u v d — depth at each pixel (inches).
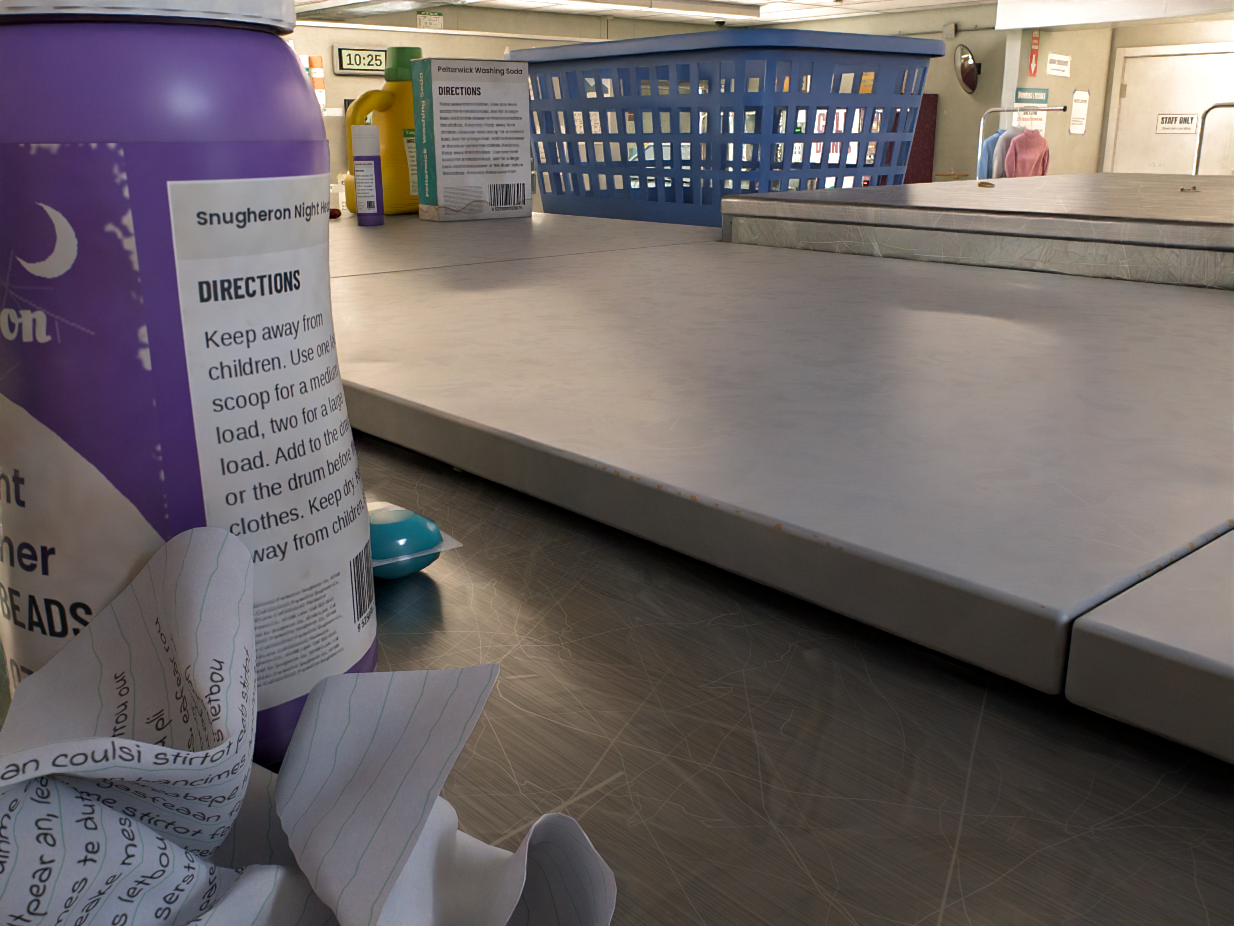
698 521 15.53
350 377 22.92
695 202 61.73
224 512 10.02
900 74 66.68
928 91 384.44
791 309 31.17
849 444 17.90
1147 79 306.03
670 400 20.84
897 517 14.54
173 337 9.57
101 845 7.53
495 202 62.81
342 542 11.07
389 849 7.53
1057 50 293.92
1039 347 25.65
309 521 10.63
